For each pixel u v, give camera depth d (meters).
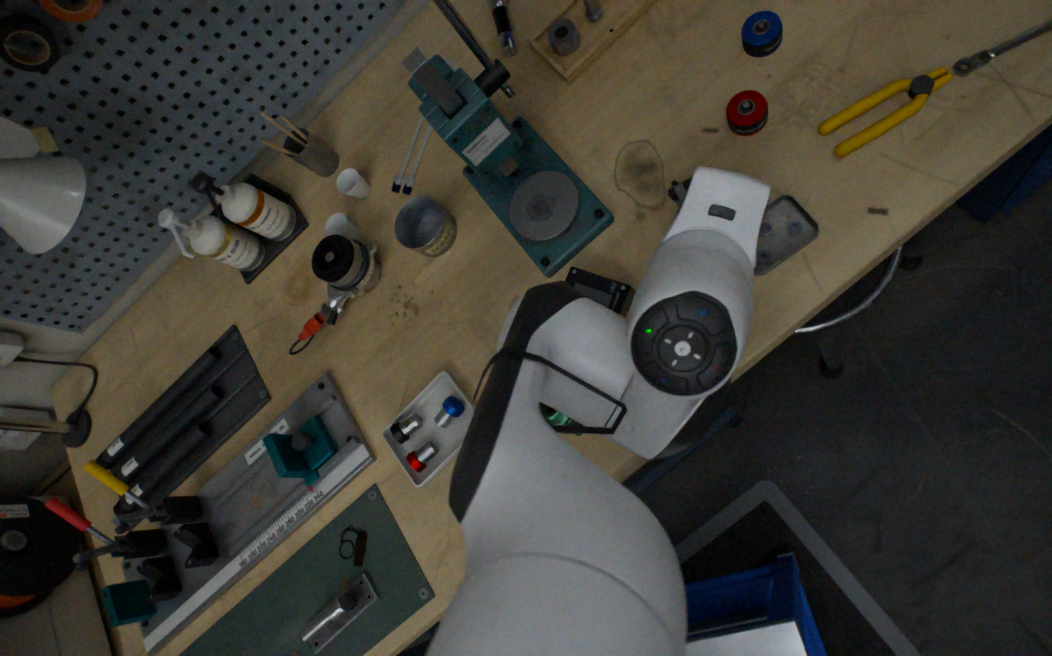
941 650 1.297
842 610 1.374
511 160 0.704
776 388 1.536
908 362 1.440
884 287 1.270
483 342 0.851
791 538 1.444
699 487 1.551
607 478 0.325
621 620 0.243
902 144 0.703
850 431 1.453
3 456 1.256
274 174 1.087
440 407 0.850
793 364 1.533
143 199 0.985
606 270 0.806
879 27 0.743
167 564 0.943
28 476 1.339
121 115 0.898
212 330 1.057
